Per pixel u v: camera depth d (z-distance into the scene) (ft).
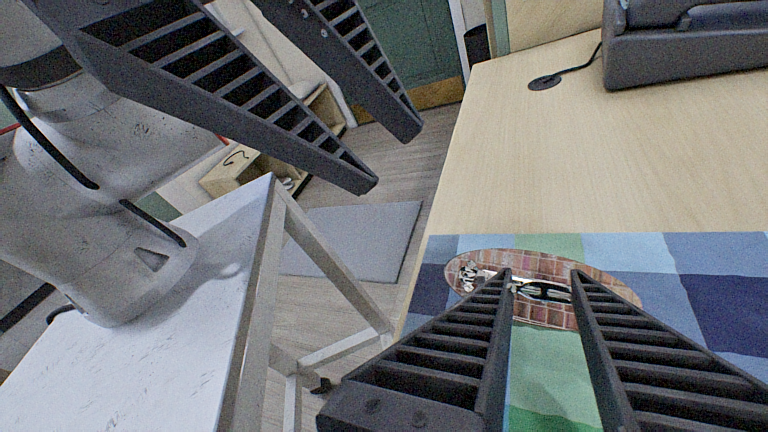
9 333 7.595
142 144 0.968
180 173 1.161
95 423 0.820
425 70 6.915
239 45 0.357
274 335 4.135
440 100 7.318
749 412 0.189
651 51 0.968
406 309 0.779
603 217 0.752
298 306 4.360
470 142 1.239
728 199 0.665
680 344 0.265
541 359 0.575
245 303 0.962
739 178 0.690
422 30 6.317
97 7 0.296
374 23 6.513
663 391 0.211
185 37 0.346
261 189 1.561
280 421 3.220
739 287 0.541
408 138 0.507
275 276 1.228
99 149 0.929
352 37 0.449
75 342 1.169
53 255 0.970
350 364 3.386
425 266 0.854
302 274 4.780
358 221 5.253
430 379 0.262
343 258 4.693
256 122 0.349
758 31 0.843
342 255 4.758
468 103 1.507
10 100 0.787
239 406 0.768
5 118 5.005
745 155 0.726
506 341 0.365
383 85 0.454
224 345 0.845
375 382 0.292
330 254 2.040
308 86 7.425
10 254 0.930
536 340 0.606
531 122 1.174
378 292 3.978
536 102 1.266
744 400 0.211
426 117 7.341
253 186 1.635
